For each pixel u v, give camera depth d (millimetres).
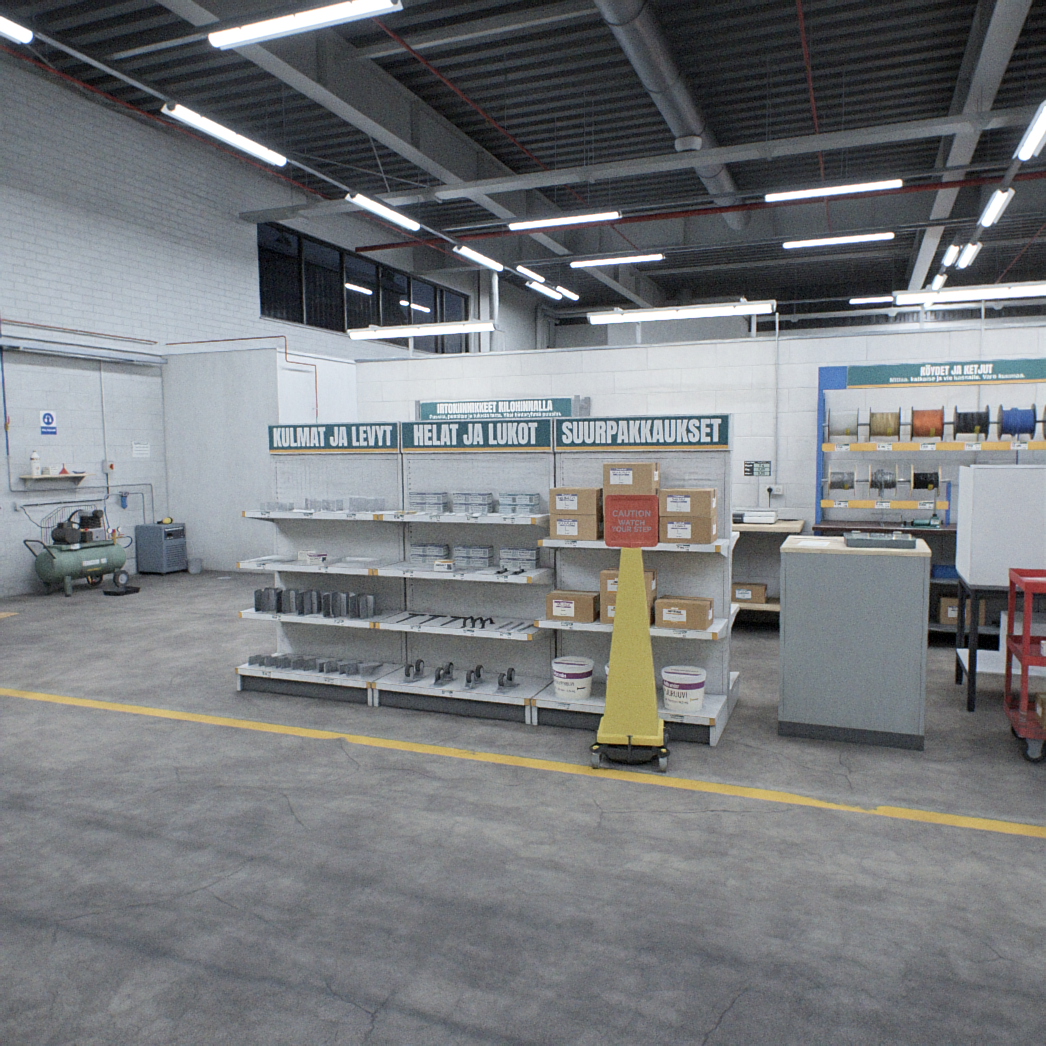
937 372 6325
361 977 2477
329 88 8634
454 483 5219
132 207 10461
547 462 4986
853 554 4293
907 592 4215
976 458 6650
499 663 5215
